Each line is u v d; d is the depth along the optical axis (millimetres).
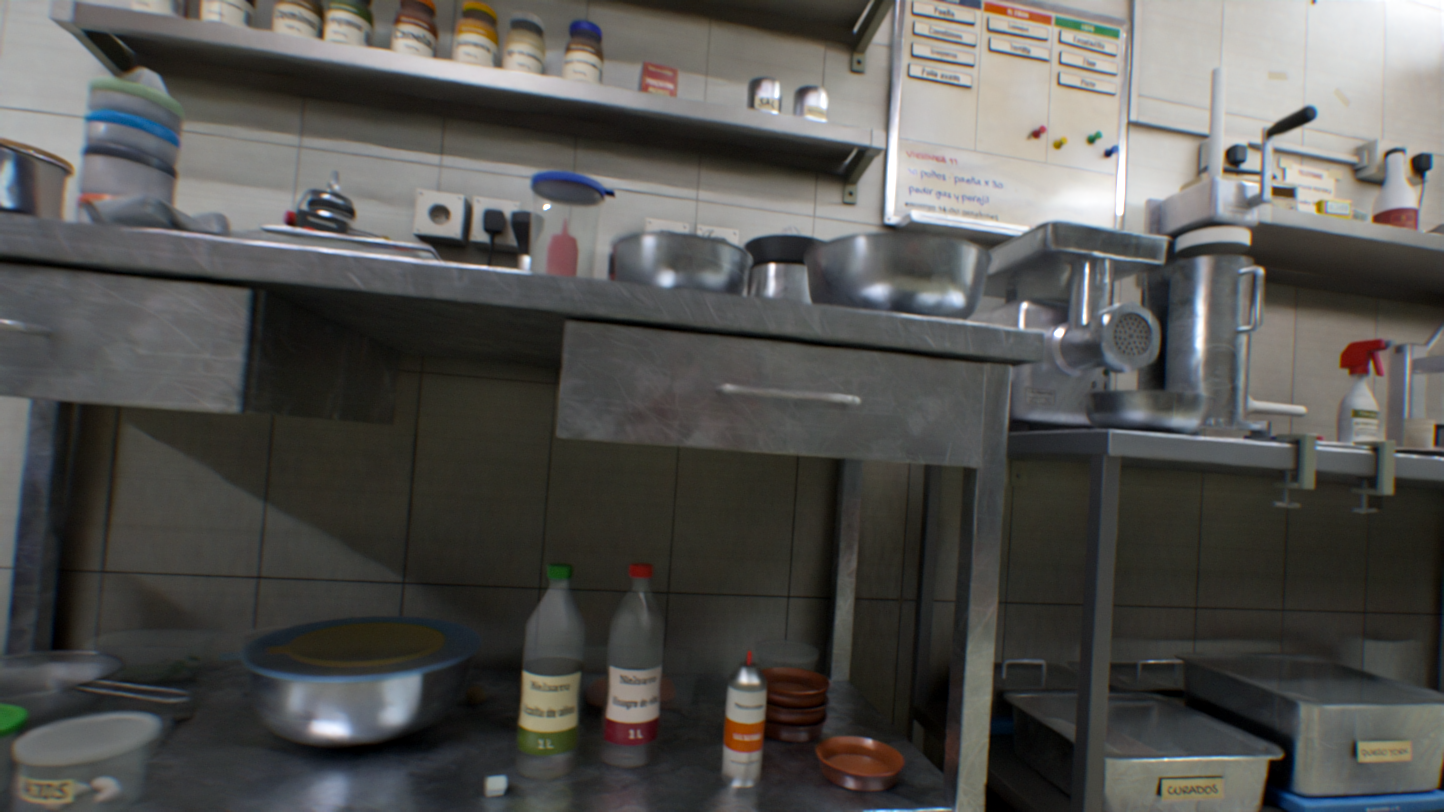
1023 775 1081
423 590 1268
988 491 868
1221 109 1197
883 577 1437
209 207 1215
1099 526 896
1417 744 1037
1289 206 1433
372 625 1056
